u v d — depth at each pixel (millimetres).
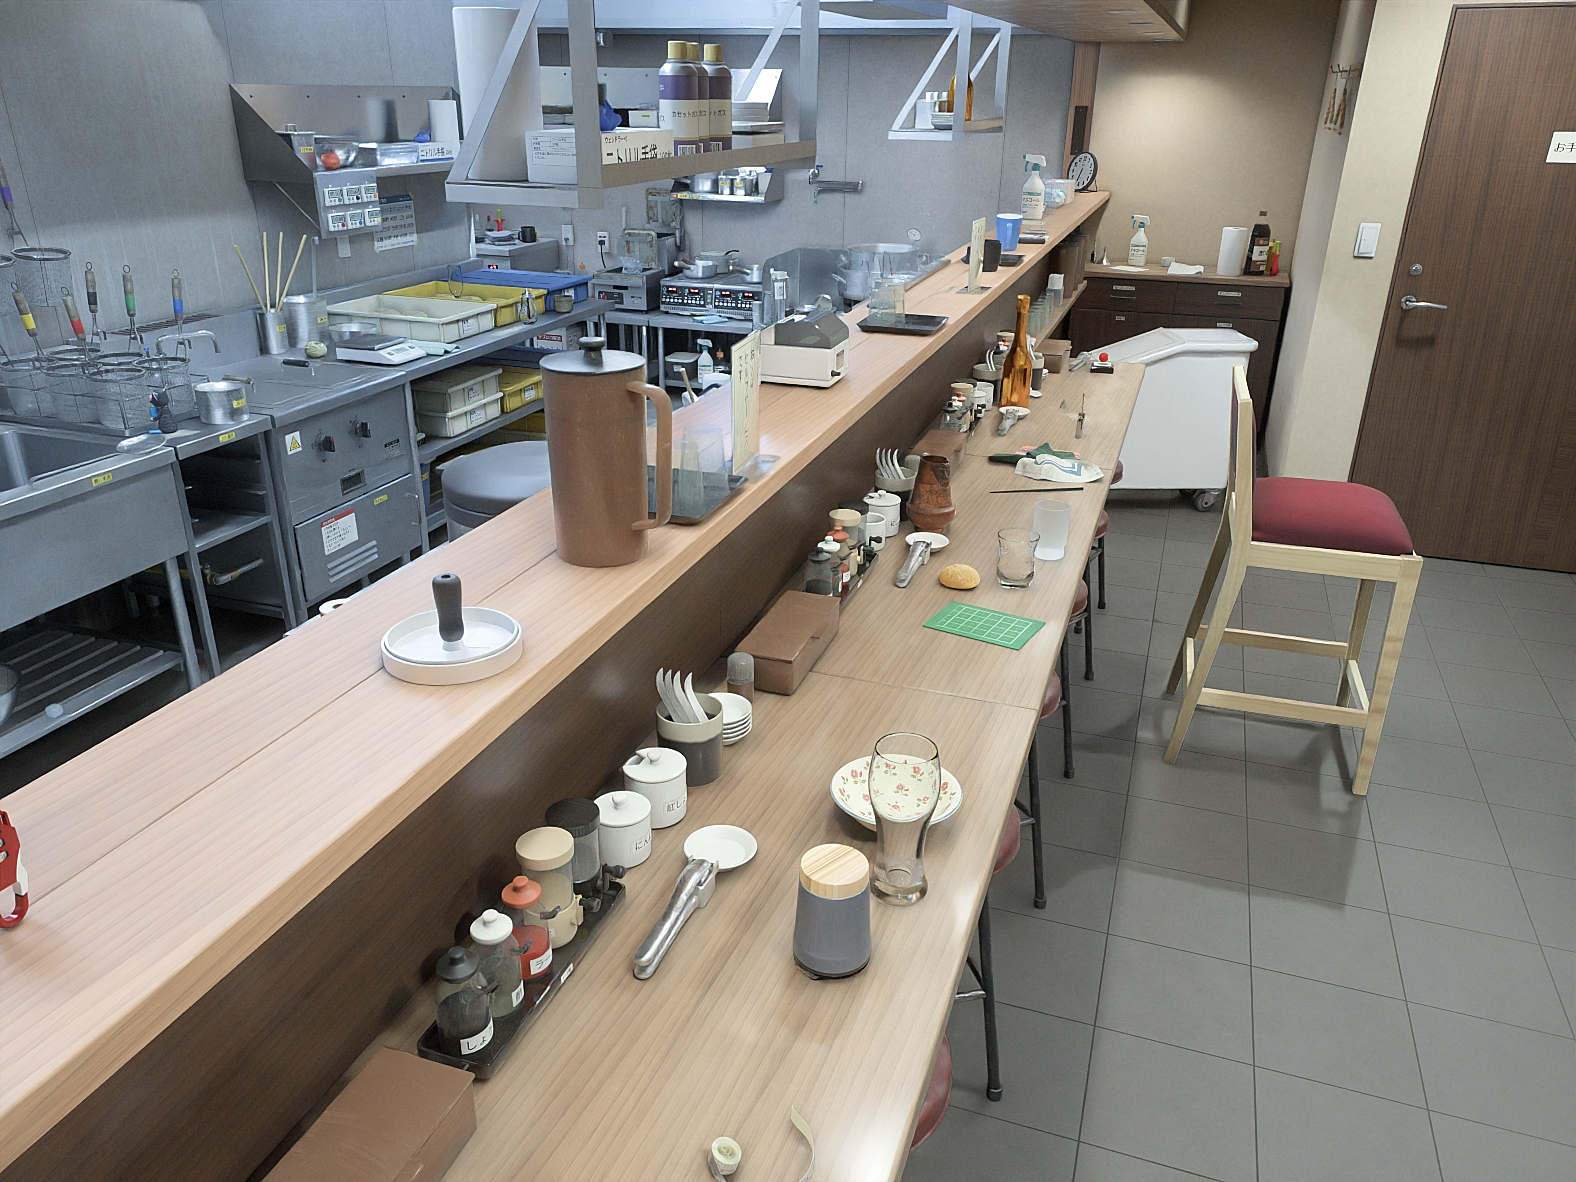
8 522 2843
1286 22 5913
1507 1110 2226
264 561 3820
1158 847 2964
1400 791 3221
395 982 1203
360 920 1131
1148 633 4129
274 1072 1046
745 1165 1050
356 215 4441
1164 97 6204
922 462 2484
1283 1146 2138
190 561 3414
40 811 901
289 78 4466
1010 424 3332
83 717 3497
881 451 2857
